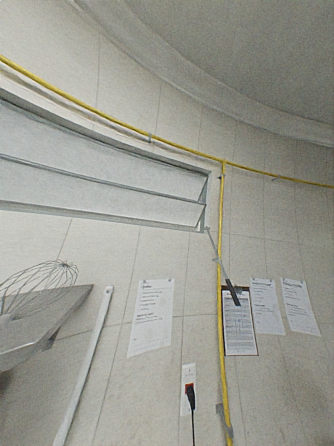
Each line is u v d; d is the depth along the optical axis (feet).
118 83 2.301
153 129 2.396
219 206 2.636
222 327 2.252
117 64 2.341
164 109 2.530
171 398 1.910
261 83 2.770
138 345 1.834
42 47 2.041
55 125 1.923
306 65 2.639
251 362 2.332
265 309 2.585
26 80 1.921
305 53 2.527
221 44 2.381
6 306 1.386
